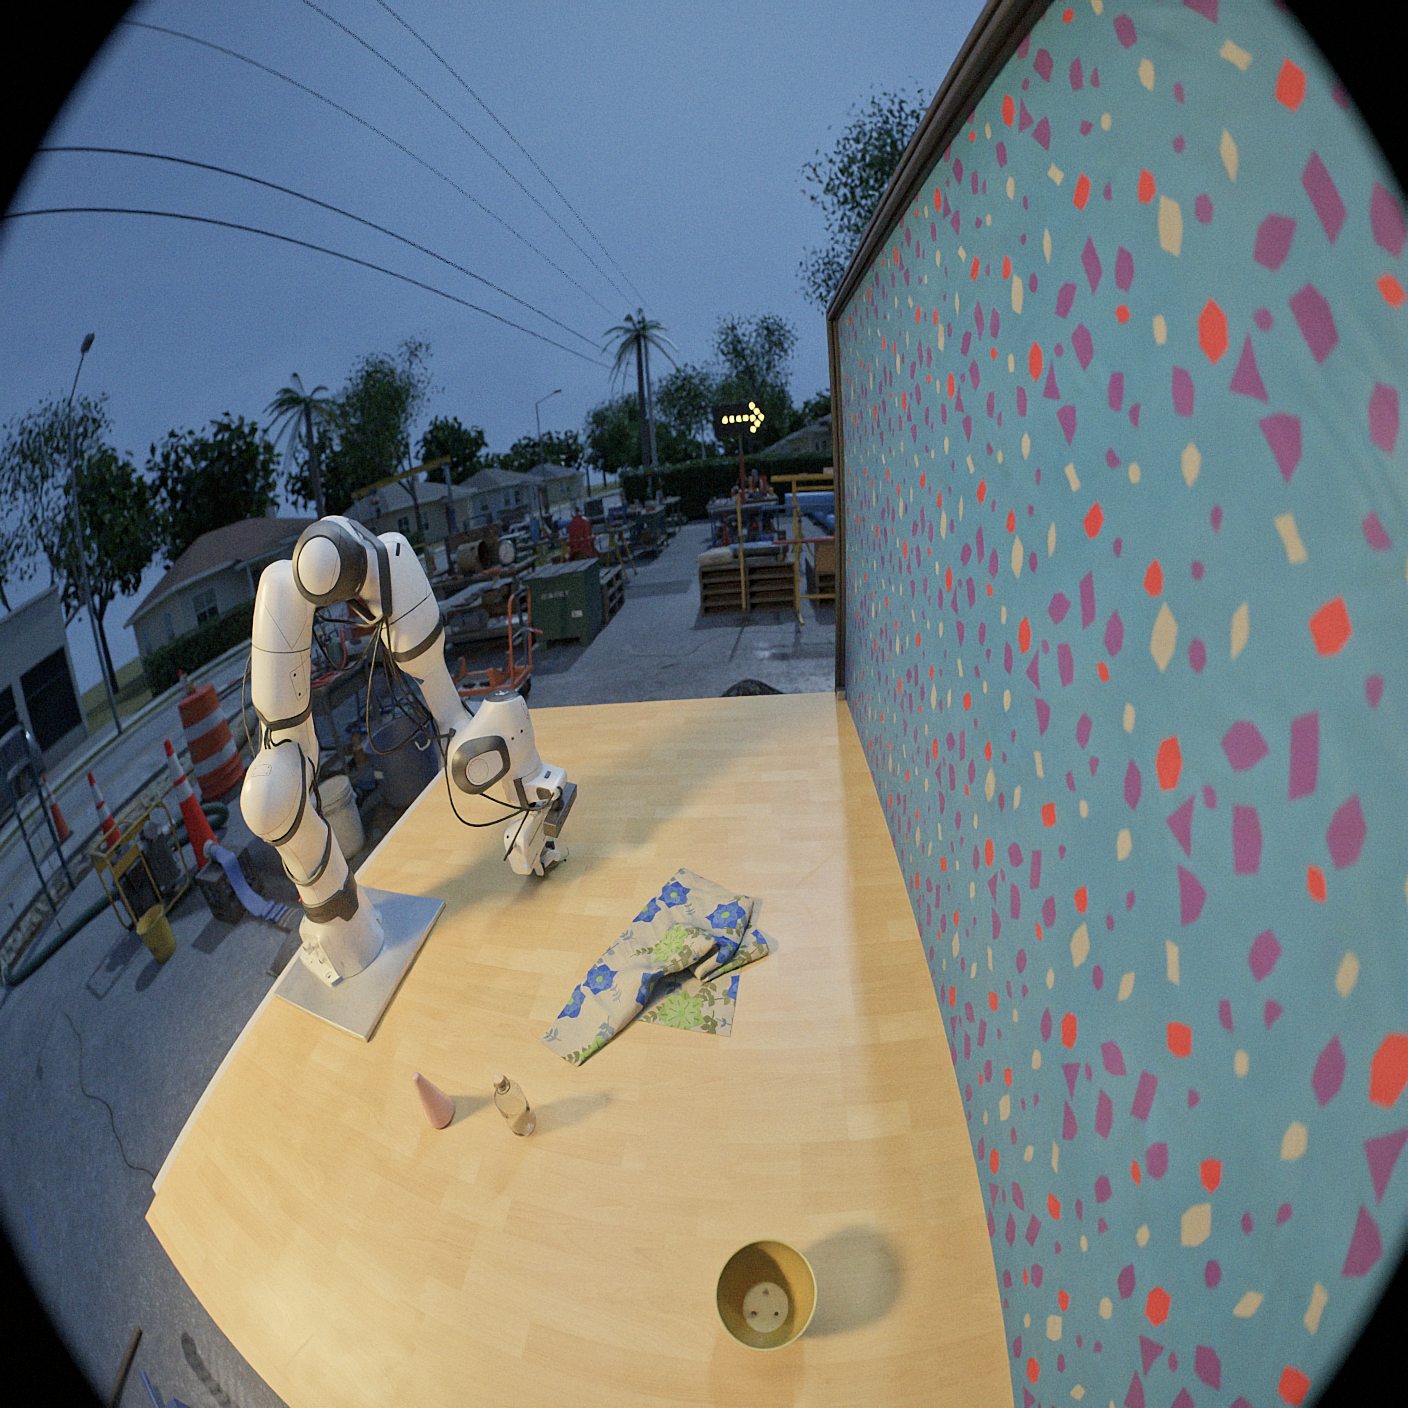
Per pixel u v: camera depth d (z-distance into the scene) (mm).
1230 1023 131
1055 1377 164
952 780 605
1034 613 375
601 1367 299
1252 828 136
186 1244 218
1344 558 69
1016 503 387
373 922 779
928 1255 360
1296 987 90
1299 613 101
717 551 5752
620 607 6722
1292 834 107
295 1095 502
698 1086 582
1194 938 173
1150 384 182
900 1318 313
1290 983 94
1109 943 259
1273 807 121
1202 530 164
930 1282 335
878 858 906
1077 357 251
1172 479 182
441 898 909
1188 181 92
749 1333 320
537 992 721
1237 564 140
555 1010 692
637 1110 557
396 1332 281
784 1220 428
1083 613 298
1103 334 214
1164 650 209
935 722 671
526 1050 632
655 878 932
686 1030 656
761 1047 622
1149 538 212
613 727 1494
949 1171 432
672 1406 268
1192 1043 158
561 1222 432
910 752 806
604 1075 601
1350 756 72
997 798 467
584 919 854
